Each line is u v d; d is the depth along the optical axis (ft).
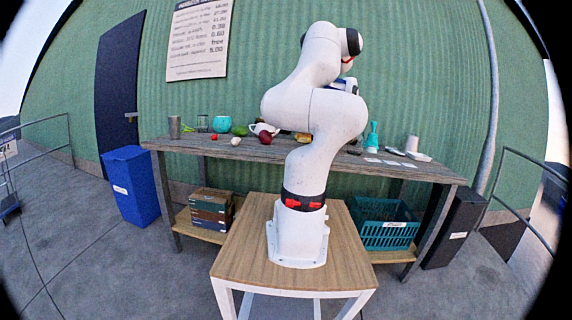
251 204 2.075
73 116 5.912
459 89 3.000
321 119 1.181
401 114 3.696
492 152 2.206
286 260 1.263
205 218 3.404
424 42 2.927
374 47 3.324
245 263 1.240
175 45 3.972
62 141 6.902
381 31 3.119
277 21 3.551
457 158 3.590
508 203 3.203
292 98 1.222
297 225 1.317
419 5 2.528
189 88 4.423
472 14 1.780
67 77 5.279
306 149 1.339
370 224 2.852
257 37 3.748
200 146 2.592
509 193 3.095
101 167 6.070
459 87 2.980
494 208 3.501
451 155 3.646
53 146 7.757
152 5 3.648
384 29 3.113
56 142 7.314
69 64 4.979
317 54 1.229
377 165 2.254
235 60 4.027
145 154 3.996
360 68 3.572
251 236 1.548
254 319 1.763
